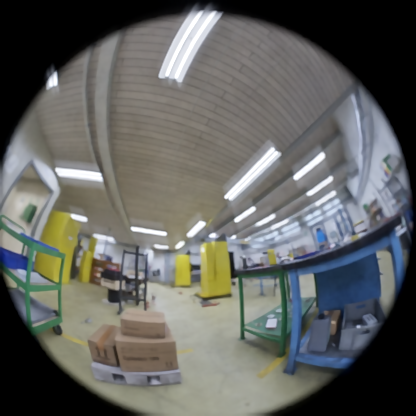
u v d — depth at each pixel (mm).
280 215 6563
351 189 2642
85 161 1254
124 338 302
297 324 319
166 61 328
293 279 480
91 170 1484
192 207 3038
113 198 2412
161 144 1398
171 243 6431
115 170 1664
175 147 1477
